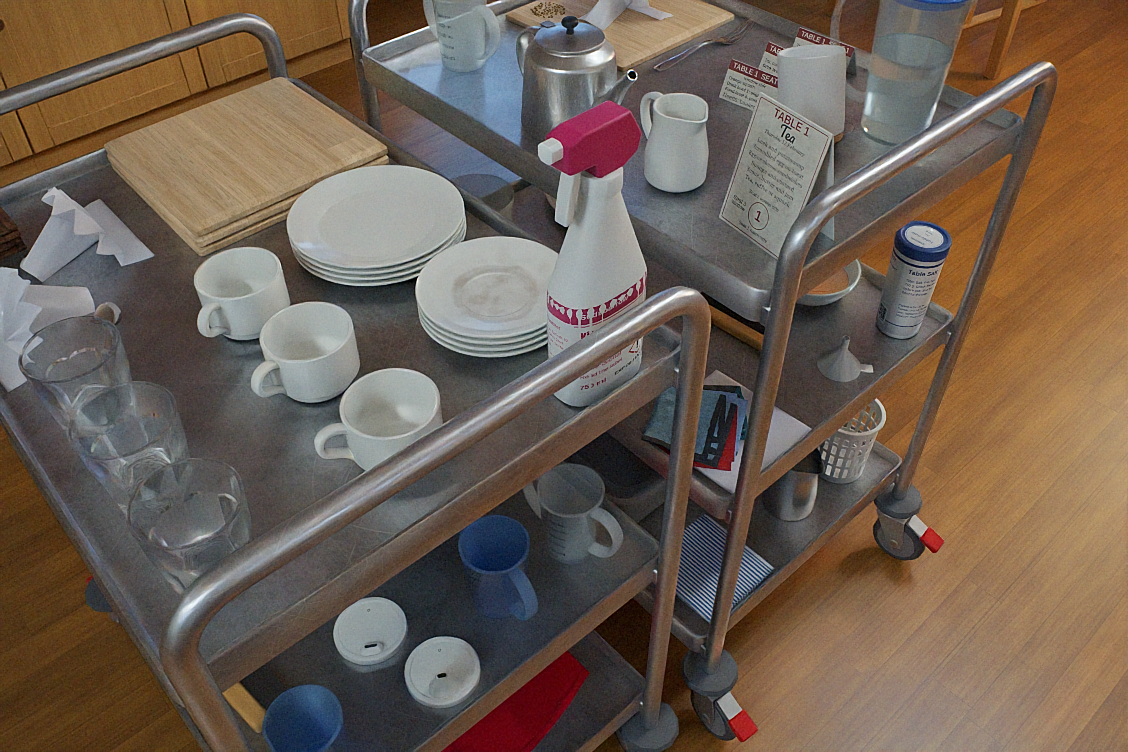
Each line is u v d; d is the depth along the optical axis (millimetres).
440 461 683
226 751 693
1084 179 2695
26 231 1079
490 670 1046
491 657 1057
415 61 1366
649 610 1489
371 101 1408
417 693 1017
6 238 1032
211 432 854
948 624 1677
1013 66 3192
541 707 1361
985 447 1973
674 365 899
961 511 1855
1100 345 2194
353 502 646
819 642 1656
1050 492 1886
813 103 1124
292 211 1030
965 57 3238
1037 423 2020
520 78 1325
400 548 751
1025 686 1589
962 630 1668
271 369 831
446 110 1235
